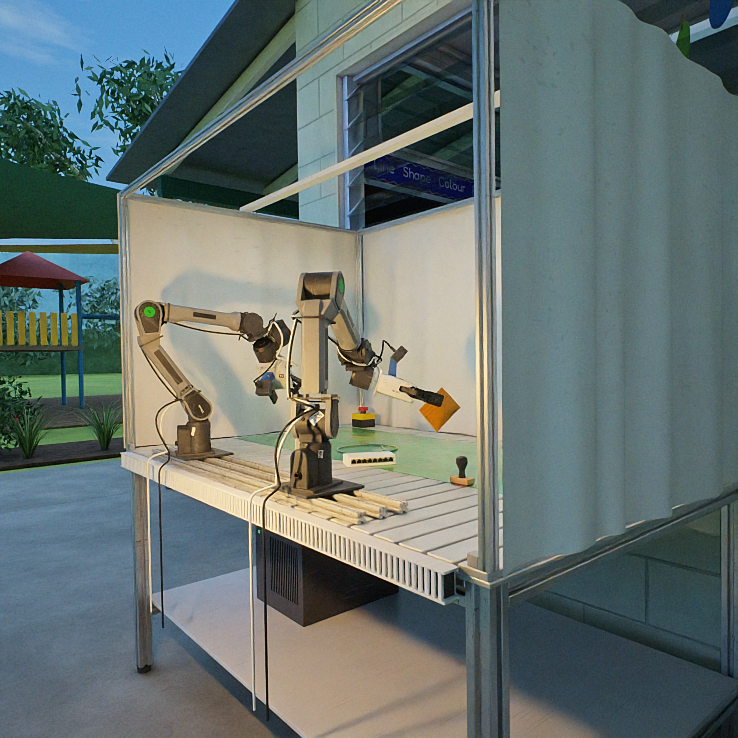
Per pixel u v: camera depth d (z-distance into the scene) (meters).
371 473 1.390
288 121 4.125
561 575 0.854
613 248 0.882
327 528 0.952
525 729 1.180
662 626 1.663
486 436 0.729
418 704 1.271
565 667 1.412
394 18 2.438
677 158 1.029
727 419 1.218
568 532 0.801
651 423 0.963
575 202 0.799
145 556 1.848
